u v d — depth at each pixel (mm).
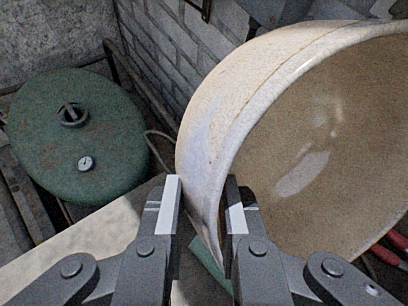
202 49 704
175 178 110
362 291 66
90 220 360
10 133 780
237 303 82
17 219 648
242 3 402
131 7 962
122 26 1147
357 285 67
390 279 356
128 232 356
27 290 67
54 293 66
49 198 887
